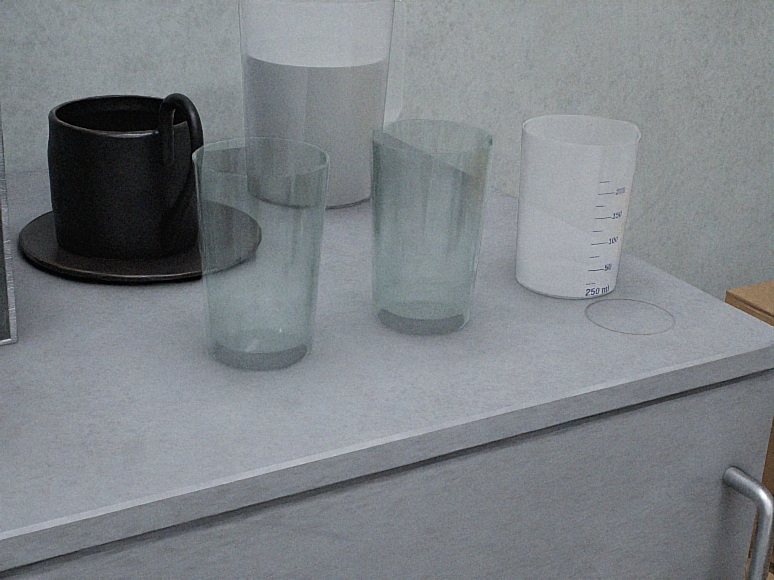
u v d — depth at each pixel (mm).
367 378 641
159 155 738
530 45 1157
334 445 576
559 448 651
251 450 569
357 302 731
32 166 957
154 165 738
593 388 645
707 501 732
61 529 512
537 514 660
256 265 777
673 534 726
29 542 506
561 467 657
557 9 1159
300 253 799
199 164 714
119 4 948
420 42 1095
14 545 503
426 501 616
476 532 641
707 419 705
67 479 539
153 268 749
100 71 958
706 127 1311
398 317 714
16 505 519
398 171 971
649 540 717
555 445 649
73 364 640
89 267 743
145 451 563
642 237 1320
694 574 750
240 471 551
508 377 649
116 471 547
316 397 619
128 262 757
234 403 609
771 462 1209
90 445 566
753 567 721
